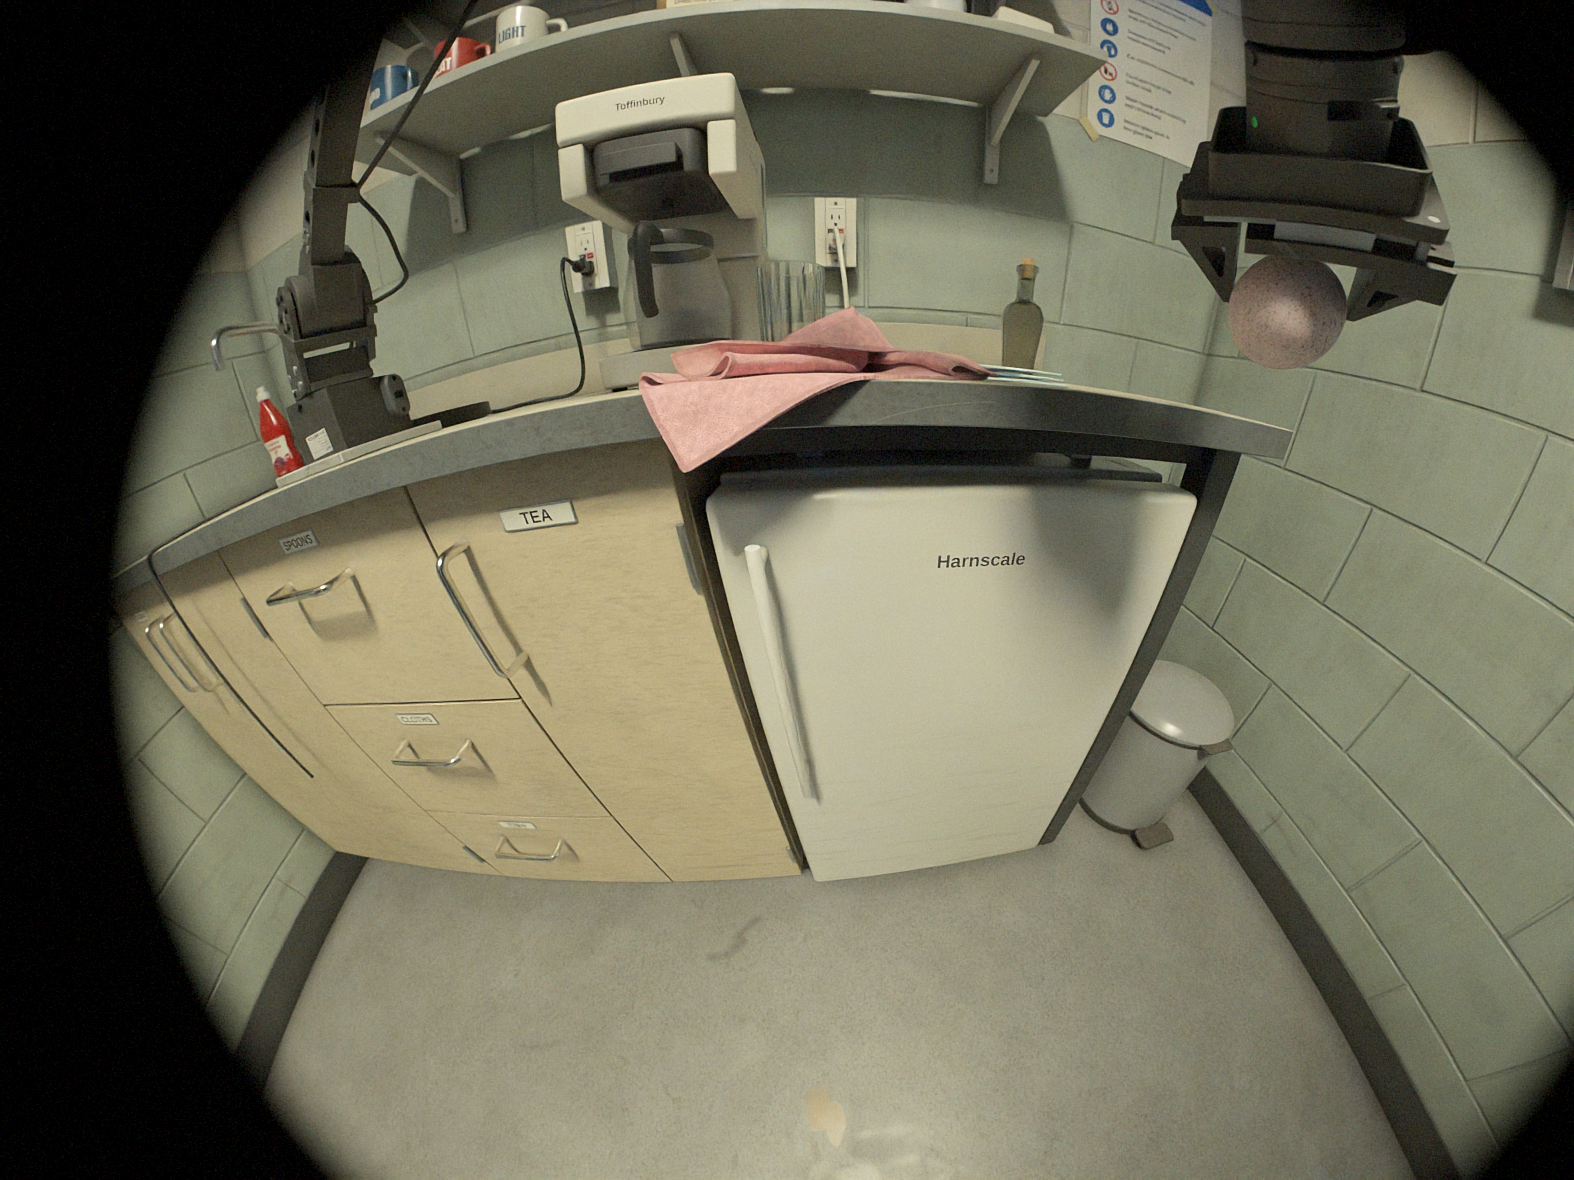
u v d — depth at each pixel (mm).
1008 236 608
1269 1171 294
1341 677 572
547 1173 288
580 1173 306
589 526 288
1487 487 305
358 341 217
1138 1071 482
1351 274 410
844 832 633
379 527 237
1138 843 850
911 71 375
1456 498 353
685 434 225
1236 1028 506
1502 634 305
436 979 475
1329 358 503
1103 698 531
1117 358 767
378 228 332
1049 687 496
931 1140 424
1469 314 260
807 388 228
